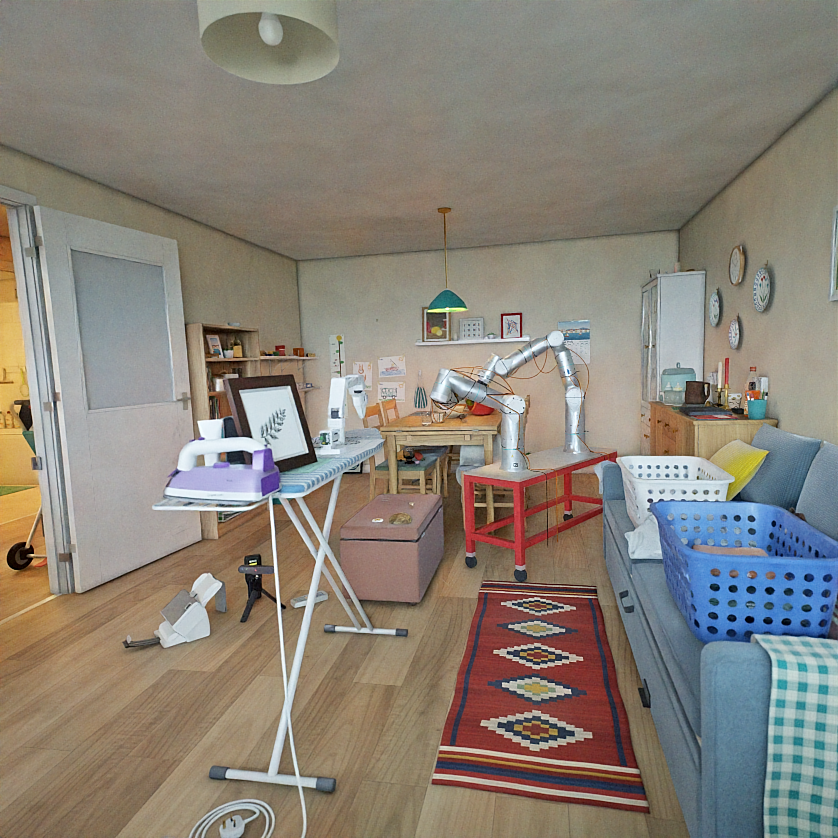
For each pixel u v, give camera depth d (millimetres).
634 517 2500
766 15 2014
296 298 6178
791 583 1427
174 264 3818
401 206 4181
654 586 1933
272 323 5620
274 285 5678
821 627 1444
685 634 1590
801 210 2910
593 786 1637
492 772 1700
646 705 1849
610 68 2305
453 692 2110
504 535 3909
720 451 2811
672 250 5440
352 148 3024
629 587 2247
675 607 1775
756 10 1981
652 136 3045
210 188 3625
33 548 3716
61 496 3154
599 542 3700
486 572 3253
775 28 2098
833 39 2202
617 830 1499
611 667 2232
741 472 2573
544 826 1515
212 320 4608
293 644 2514
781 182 3147
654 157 3373
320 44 1629
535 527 4065
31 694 2240
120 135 2788
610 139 3055
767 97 2659
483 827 1518
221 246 4761
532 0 1850
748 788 1176
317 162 3215
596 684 2123
